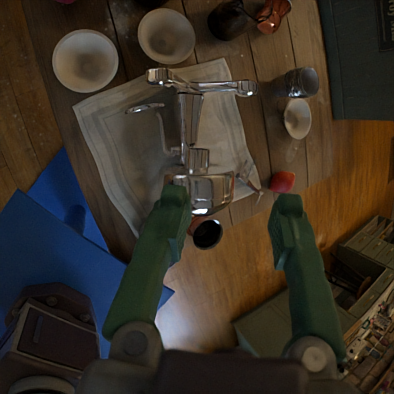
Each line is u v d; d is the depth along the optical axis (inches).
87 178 18.32
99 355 15.57
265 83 23.32
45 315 14.91
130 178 20.02
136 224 21.45
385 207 125.10
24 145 38.39
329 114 29.43
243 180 24.56
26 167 39.69
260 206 27.90
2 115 34.78
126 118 18.35
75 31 12.99
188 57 18.99
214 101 21.38
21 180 39.82
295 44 23.58
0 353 11.28
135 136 19.15
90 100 16.57
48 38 13.61
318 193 83.04
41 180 41.40
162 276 4.19
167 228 4.58
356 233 108.15
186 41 17.04
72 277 18.63
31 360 10.73
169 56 17.15
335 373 2.20
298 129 25.71
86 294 19.68
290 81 20.39
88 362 14.17
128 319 3.02
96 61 15.60
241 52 21.02
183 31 16.70
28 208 15.50
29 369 10.47
